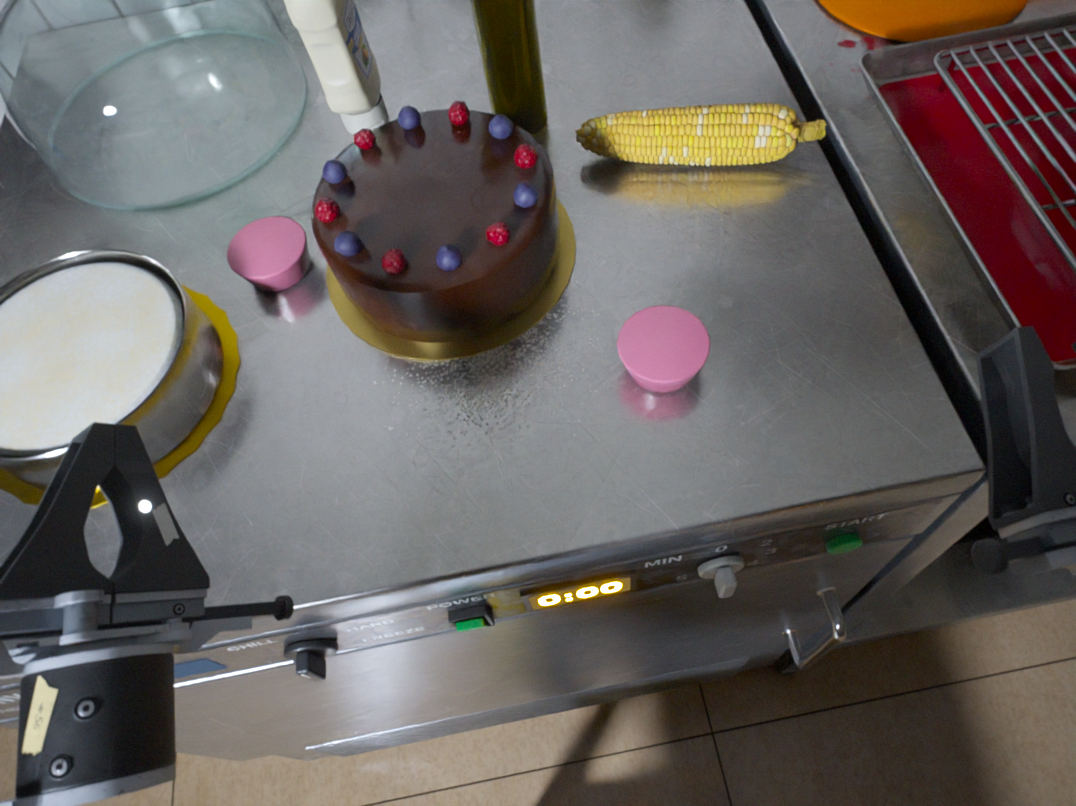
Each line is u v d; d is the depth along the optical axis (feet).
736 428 1.661
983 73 2.128
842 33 2.291
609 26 2.400
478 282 1.655
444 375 1.792
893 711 4.013
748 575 1.971
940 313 1.766
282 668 1.927
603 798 3.920
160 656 1.038
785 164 2.042
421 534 1.597
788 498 1.571
